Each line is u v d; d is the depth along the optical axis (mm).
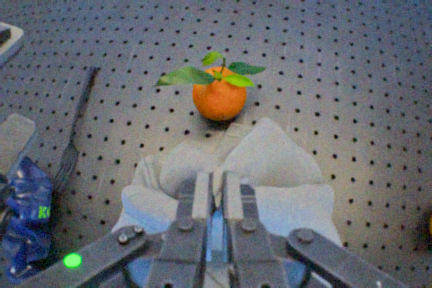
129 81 386
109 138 359
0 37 86
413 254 286
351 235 303
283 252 92
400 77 367
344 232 304
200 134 354
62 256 311
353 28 399
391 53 382
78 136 363
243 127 348
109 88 384
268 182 193
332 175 333
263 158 181
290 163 236
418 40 390
